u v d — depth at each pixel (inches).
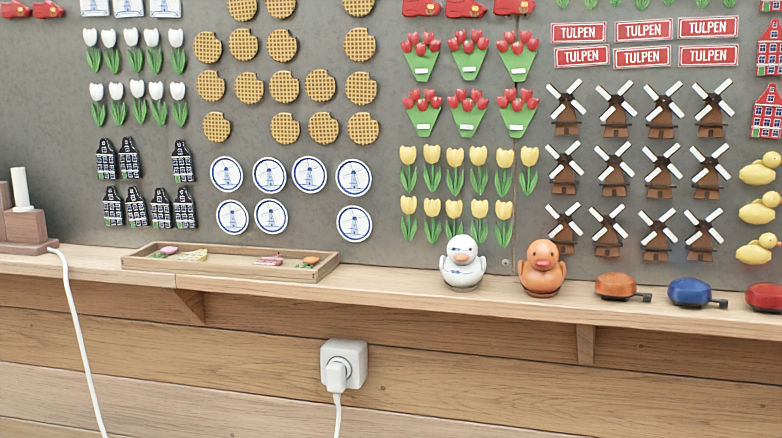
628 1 38.76
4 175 52.78
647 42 38.95
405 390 47.29
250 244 48.41
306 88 44.52
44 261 48.73
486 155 42.40
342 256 46.74
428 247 44.99
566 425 44.76
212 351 50.78
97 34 48.07
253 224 48.01
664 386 42.53
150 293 51.14
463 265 40.97
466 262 40.66
